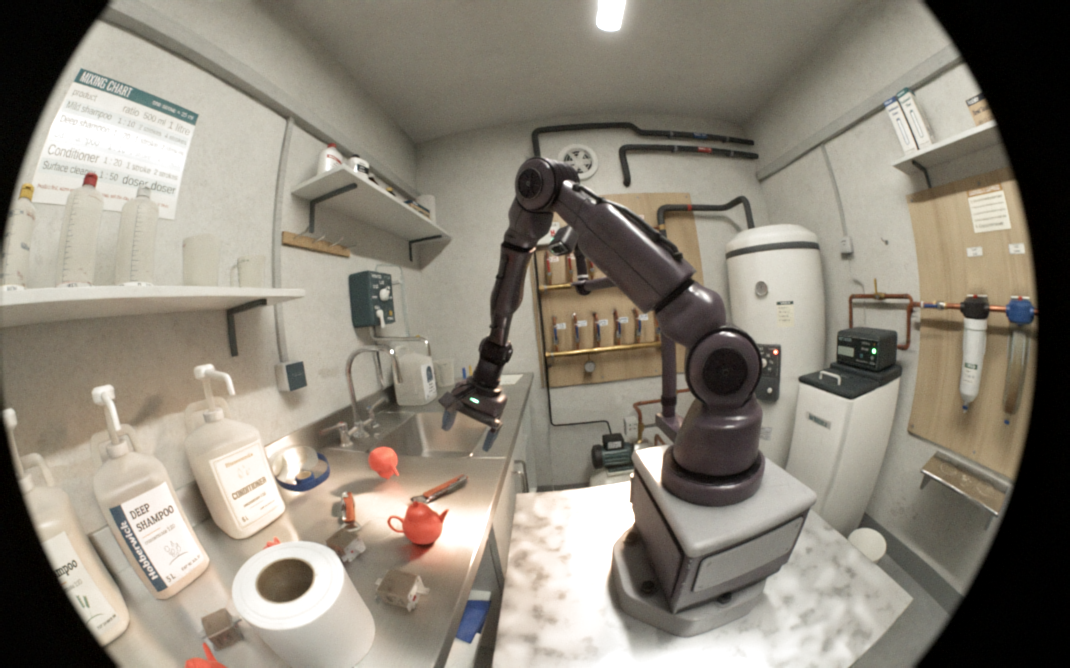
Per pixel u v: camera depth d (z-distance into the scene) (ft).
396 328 4.691
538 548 1.331
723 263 5.069
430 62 3.269
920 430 1.133
